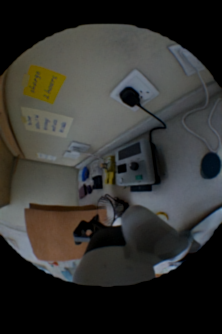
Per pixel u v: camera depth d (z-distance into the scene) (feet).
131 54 0.337
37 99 0.576
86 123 0.947
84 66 0.413
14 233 2.544
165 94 0.590
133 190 0.946
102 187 1.551
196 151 0.577
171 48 0.193
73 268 3.343
